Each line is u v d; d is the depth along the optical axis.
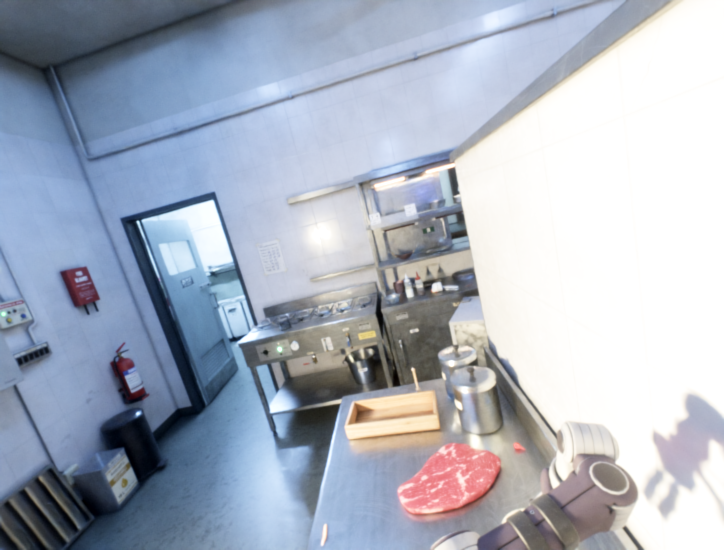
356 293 3.117
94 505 2.396
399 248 3.002
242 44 2.783
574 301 0.577
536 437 0.888
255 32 2.756
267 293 3.231
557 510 0.284
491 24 2.612
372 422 1.114
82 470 2.438
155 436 3.232
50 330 2.518
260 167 2.984
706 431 0.358
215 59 2.825
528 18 2.552
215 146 2.977
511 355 1.054
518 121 0.631
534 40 2.612
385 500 0.867
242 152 2.969
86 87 2.957
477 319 1.894
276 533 1.888
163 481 2.602
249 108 2.851
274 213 3.061
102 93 2.957
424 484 0.862
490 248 1.012
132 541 2.095
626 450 0.522
